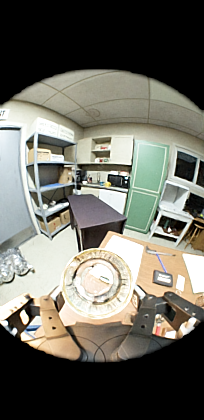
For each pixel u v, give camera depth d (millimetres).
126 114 952
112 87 328
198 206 1179
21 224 1186
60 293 61
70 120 1199
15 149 693
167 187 1527
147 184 1348
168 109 433
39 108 528
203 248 1036
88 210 949
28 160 876
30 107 399
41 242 1351
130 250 449
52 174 1485
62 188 1866
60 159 1234
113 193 1594
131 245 485
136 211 1654
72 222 1716
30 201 1211
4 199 817
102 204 1147
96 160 1784
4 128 337
